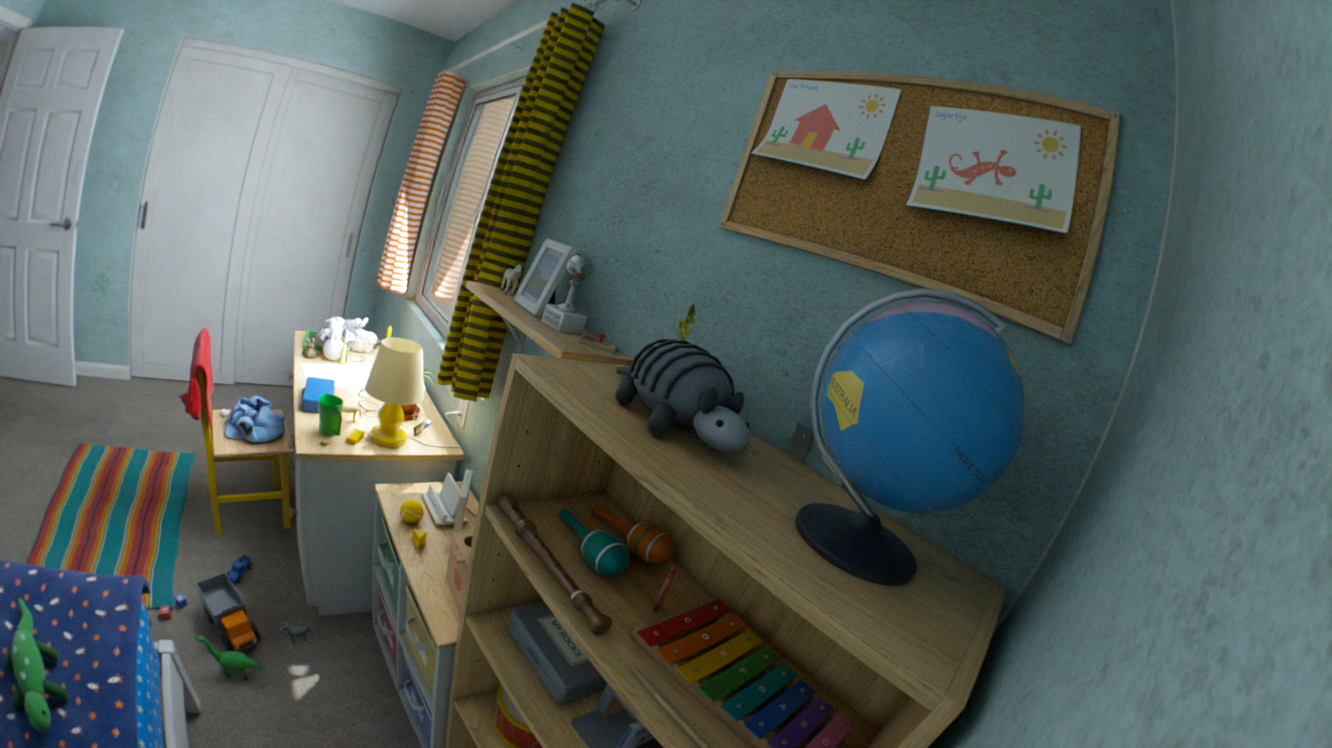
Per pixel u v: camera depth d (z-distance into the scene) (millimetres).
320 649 1157
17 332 928
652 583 692
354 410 1336
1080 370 399
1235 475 77
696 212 833
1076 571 241
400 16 2022
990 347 329
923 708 293
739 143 771
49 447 936
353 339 1800
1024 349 449
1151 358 270
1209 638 54
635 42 1017
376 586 1318
